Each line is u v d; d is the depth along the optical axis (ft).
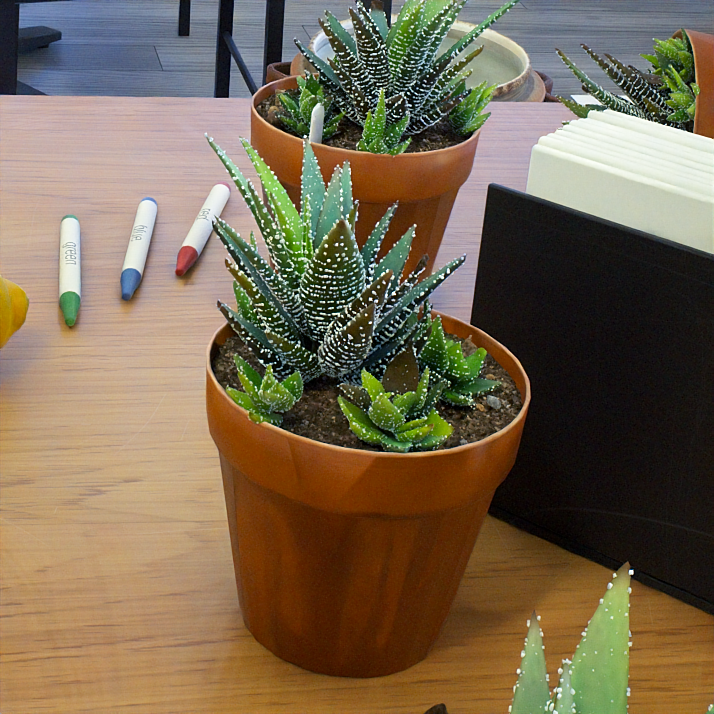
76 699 1.513
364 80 2.103
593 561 1.755
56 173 2.629
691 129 2.475
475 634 1.632
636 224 1.672
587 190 1.698
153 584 1.676
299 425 1.486
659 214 1.654
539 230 1.705
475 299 1.771
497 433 1.465
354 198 2.089
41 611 1.626
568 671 0.903
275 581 1.538
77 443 1.908
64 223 2.399
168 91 10.330
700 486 1.656
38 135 2.773
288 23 11.756
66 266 2.267
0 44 4.859
